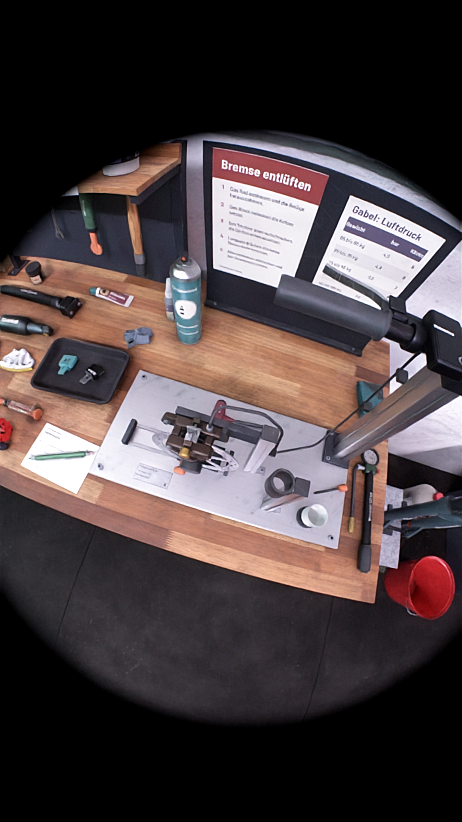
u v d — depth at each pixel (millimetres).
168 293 611
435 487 1557
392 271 487
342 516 557
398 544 1088
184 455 342
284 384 664
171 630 1090
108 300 688
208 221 501
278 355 696
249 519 516
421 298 667
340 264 514
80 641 1002
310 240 483
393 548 1079
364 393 662
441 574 1169
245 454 566
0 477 478
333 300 263
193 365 646
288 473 331
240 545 506
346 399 675
